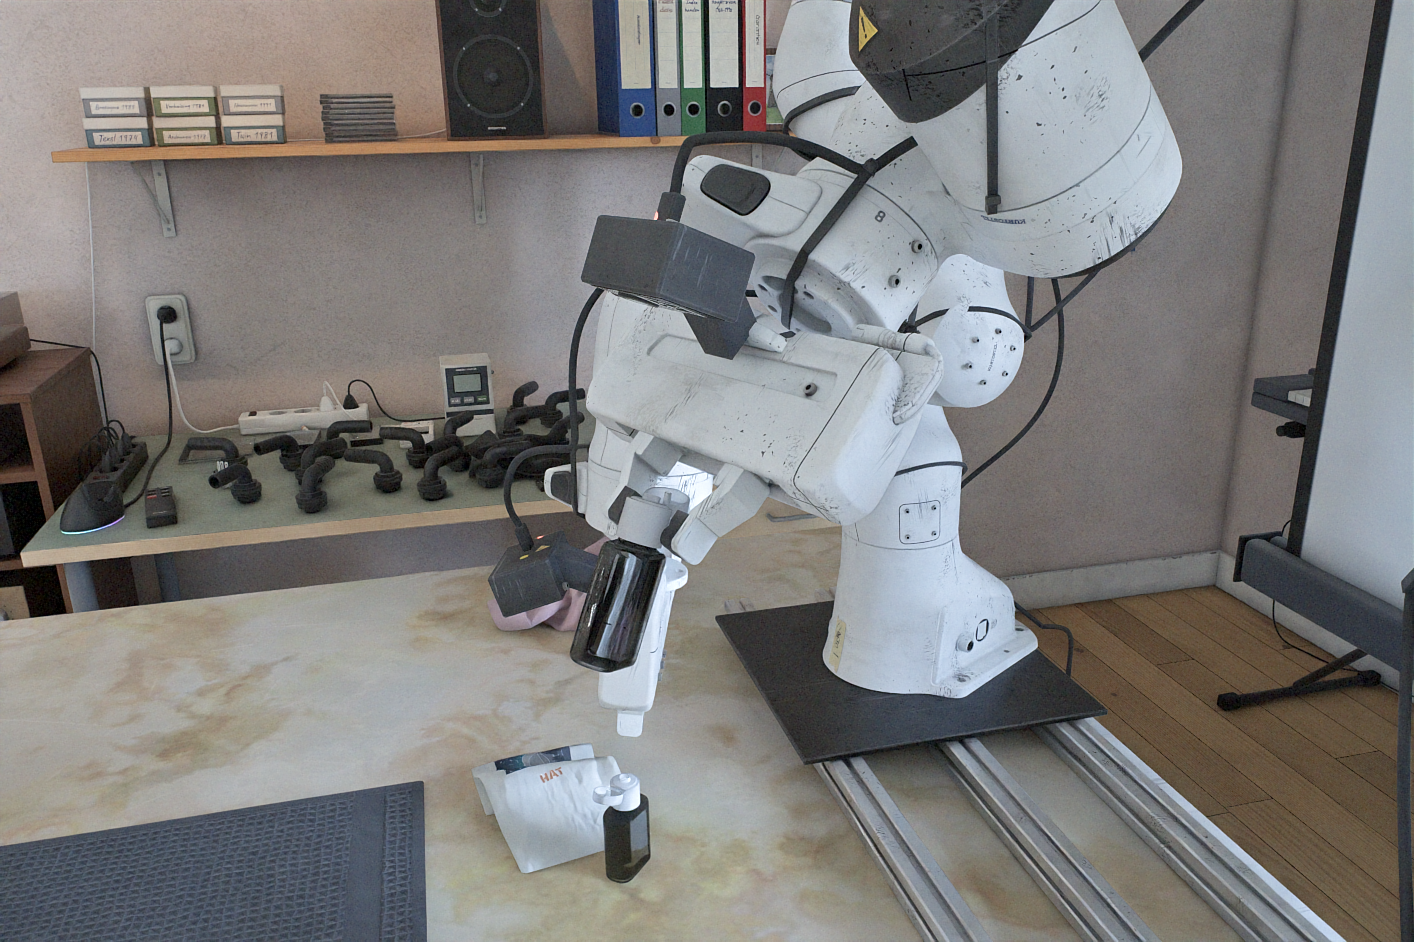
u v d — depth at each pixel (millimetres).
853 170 523
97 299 2415
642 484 564
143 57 2297
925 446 1012
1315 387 1464
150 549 1899
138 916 829
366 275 2538
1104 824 919
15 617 2143
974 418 3047
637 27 2240
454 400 2402
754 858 885
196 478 2203
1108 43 444
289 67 2369
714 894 846
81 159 2064
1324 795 2391
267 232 2458
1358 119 1357
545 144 2260
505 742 1052
